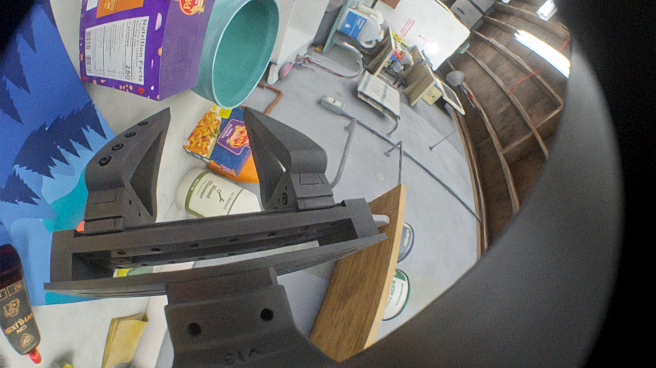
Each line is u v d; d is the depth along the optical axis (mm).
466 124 1456
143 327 329
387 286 329
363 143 795
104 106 113
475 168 1127
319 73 907
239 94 248
